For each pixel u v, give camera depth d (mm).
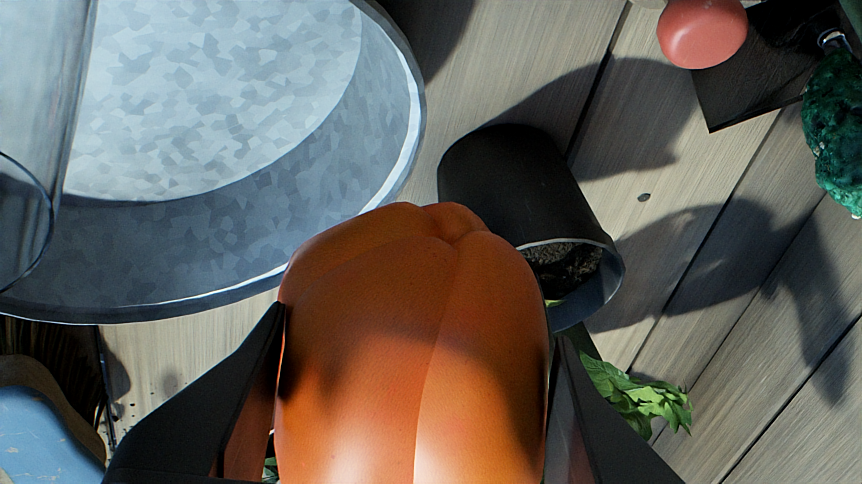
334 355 262
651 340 867
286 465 282
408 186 608
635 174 668
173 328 647
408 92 470
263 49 479
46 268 504
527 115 589
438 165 601
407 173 506
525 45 540
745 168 709
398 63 460
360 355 262
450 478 282
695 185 698
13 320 561
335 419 268
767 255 804
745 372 876
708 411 937
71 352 614
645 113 619
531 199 563
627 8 547
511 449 286
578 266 601
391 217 278
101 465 641
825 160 550
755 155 696
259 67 488
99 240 526
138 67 460
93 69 450
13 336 591
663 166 670
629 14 547
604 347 851
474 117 576
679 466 999
